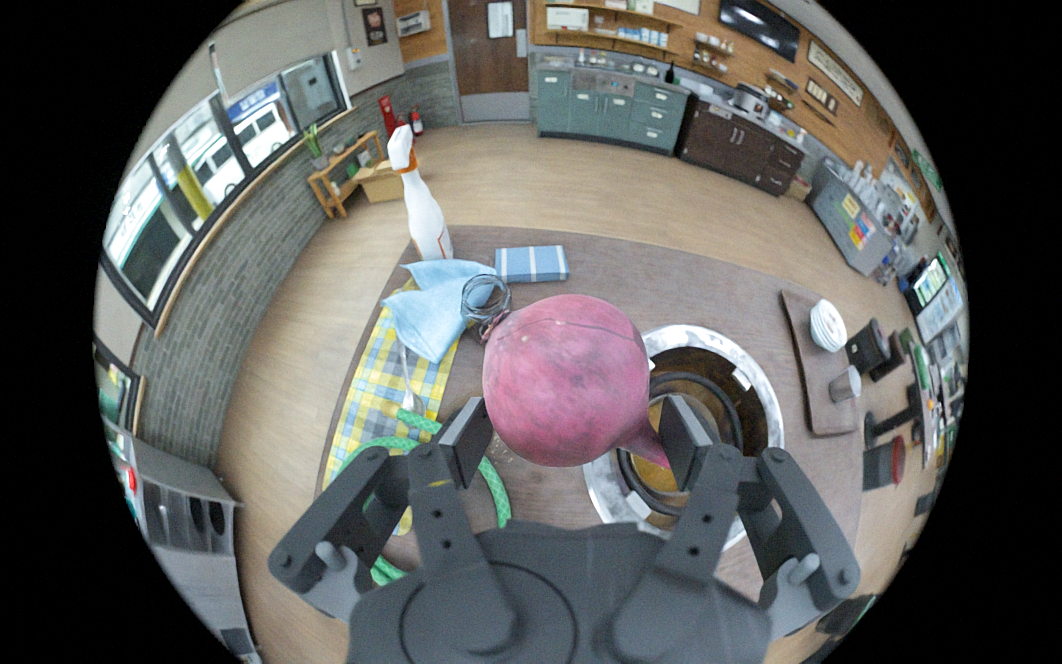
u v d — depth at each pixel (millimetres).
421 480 64
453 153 2302
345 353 1211
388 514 69
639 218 1690
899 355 615
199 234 670
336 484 57
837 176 1477
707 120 1728
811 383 353
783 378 370
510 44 1851
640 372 87
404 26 1375
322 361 1187
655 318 439
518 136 2478
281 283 1514
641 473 413
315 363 1181
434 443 81
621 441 95
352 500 53
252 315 1267
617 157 2207
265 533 658
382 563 233
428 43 1743
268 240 1301
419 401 367
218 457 804
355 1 664
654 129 2057
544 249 494
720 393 414
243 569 446
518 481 320
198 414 717
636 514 291
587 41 1676
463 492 312
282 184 1266
